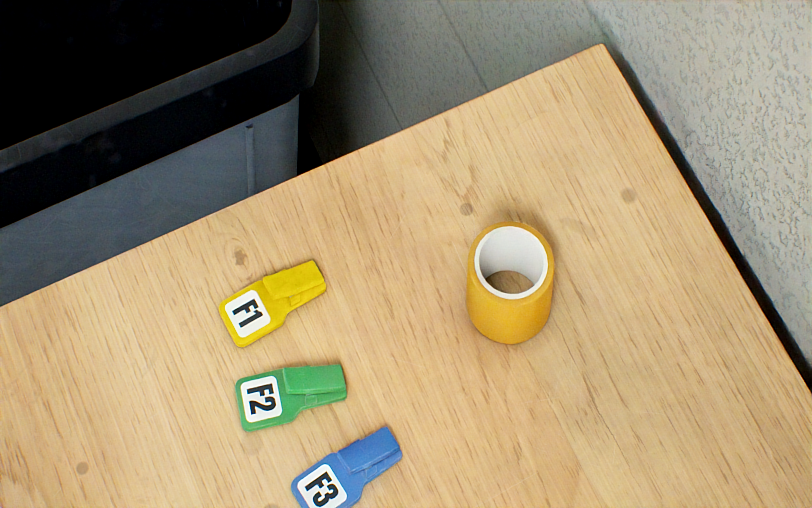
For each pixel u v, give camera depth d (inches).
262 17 66.63
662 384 42.71
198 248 44.51
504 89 47.32
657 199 45.54
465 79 62.50
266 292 43.72
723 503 41.10
